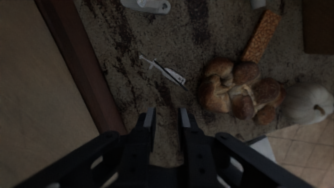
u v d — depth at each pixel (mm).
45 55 173
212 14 351
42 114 141
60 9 245
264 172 75
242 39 377
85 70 263
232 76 341
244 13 361
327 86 451
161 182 70
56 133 151
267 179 74
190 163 73
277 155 1752
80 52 267
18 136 114
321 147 1814
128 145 85
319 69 432
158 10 314
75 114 194
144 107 384
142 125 124
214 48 372
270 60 403
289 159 1794
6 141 105
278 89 354
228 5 351
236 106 348
